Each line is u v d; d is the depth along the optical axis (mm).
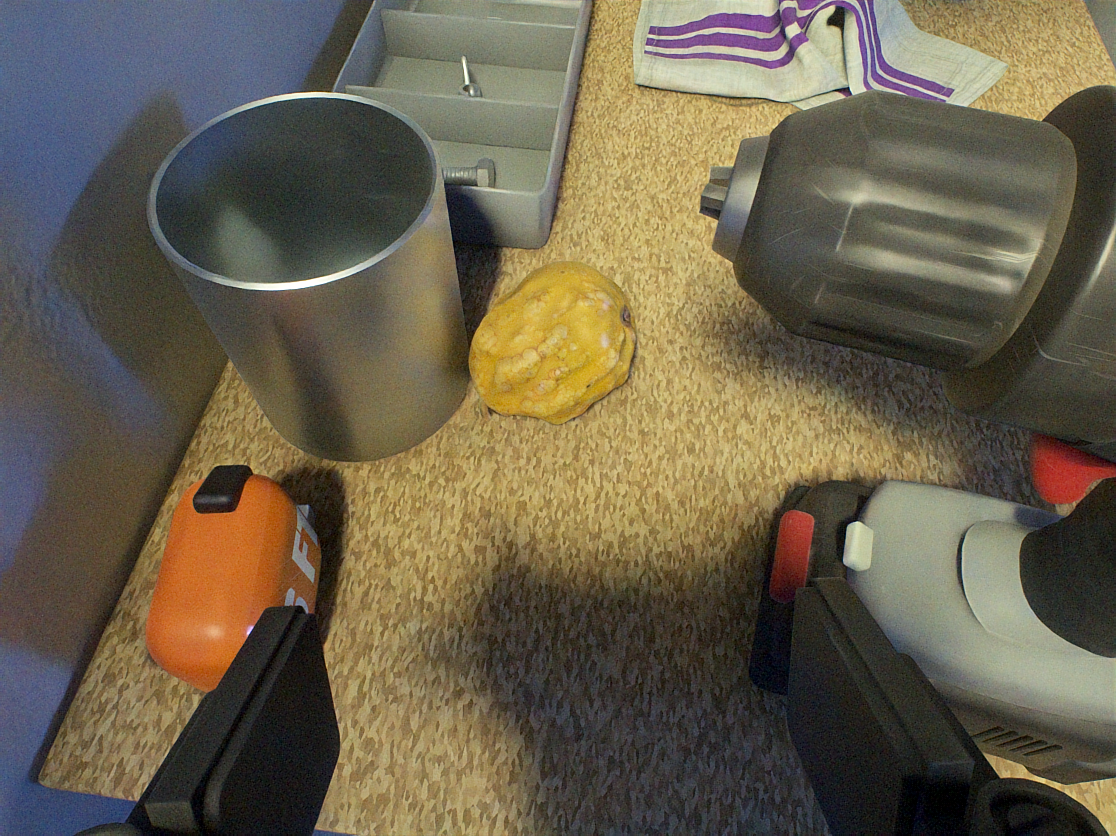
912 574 230
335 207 319
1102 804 255
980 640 218
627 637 284
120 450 287
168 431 318
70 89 240
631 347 310
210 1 311
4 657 241
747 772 259
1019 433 335
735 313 370
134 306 285
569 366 291
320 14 418
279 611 113
